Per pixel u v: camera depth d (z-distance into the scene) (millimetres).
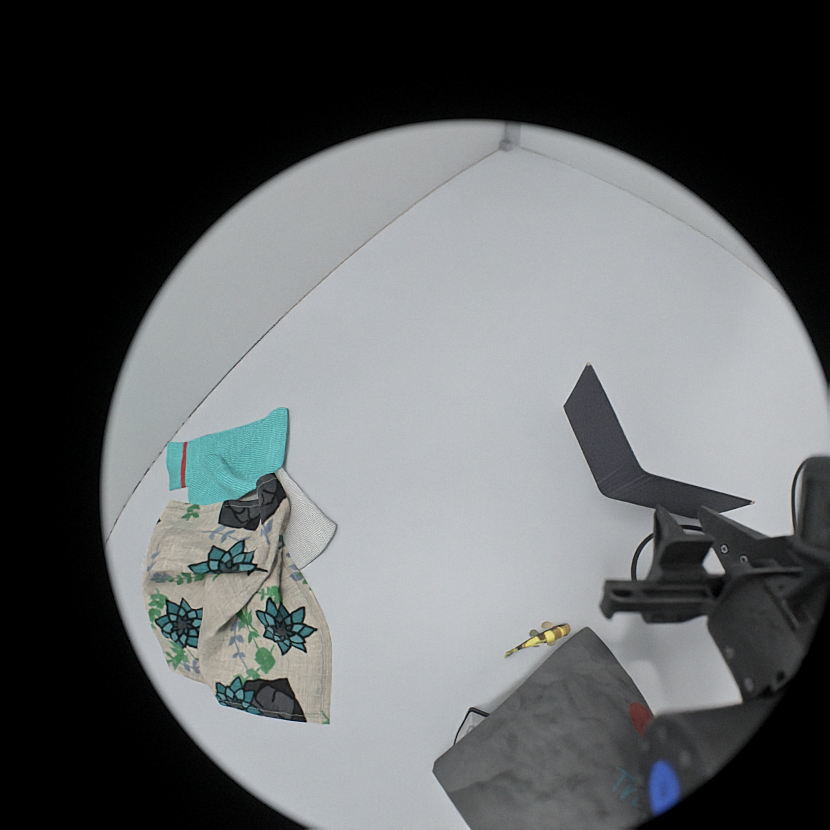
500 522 344
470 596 326
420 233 445
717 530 222
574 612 322
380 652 313
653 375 387
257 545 299
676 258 439
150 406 319
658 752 103
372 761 287
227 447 362
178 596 306
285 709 297
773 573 144
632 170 438
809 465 110
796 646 112
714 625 157
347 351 394
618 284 422
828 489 100
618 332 402
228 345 367
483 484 354
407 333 400
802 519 114
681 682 304
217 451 360
